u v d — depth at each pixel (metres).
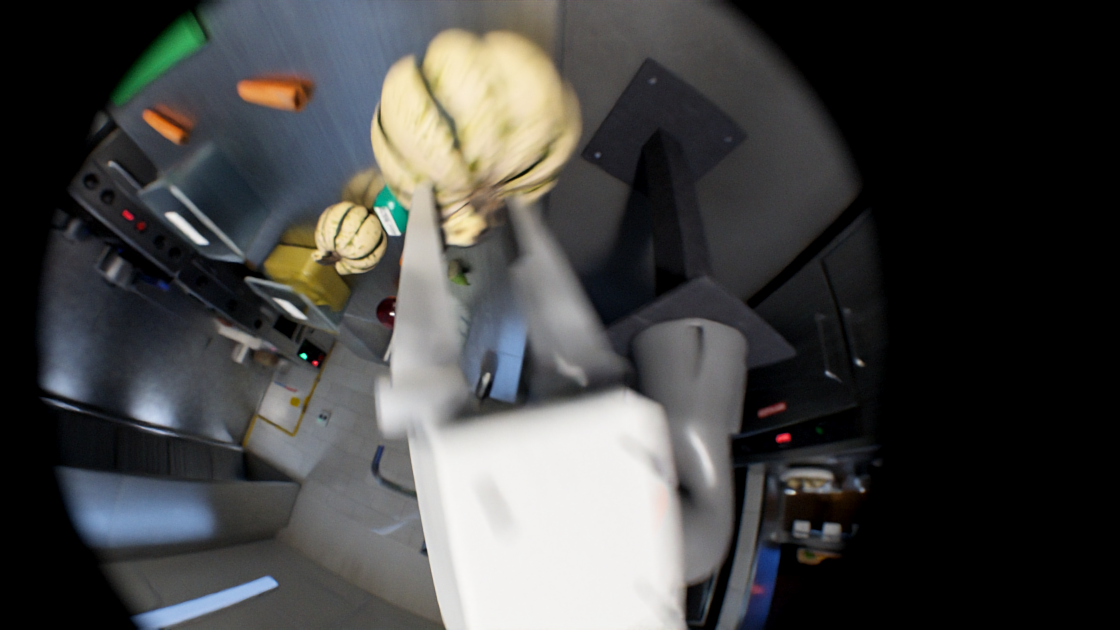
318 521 2.384
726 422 0.373
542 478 0.064
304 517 2.409
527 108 0.089
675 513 0.340
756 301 1.203
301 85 0.201
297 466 2.633
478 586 0.053
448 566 0.064
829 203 0.603
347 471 2.566
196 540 1.417
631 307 1.717
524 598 0.054
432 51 0.081
